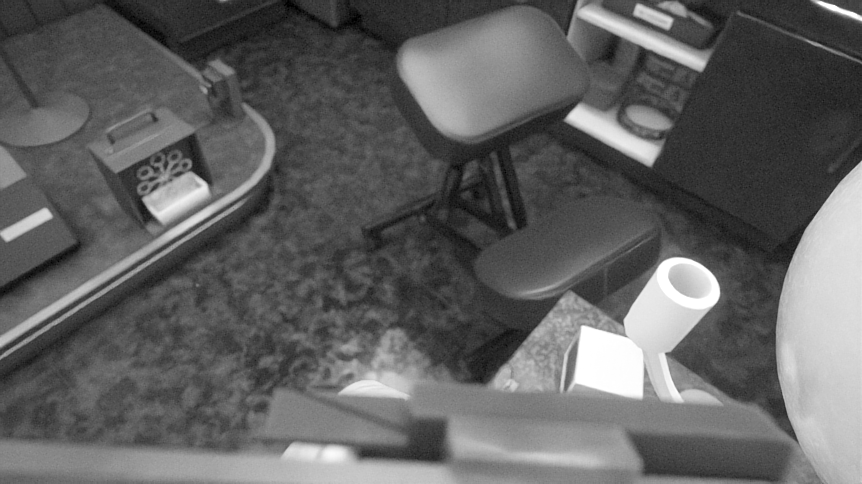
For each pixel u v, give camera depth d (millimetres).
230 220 1599
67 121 1644
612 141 1781
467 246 1399
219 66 1621
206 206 1501
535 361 588
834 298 216
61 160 1573
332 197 1716
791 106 1349
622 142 1780
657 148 1773
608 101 1836
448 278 1552
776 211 1530
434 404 70
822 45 1237
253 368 1344
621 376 515
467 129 1015
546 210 1743
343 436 70
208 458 64
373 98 2041
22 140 1591
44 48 1899
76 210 1462
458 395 73
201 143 1655
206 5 1971
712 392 579
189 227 1451
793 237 1742
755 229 1681
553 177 1840
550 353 595
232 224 1616
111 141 1329
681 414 74
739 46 1348
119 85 1801
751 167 1505
